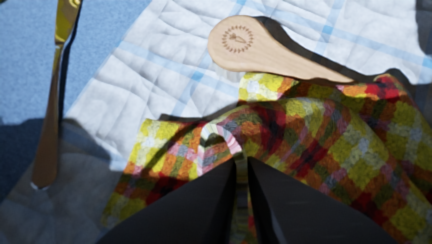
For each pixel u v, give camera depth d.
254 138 0.135
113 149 0.243
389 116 0.211
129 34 0.293
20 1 0.322
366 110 0.212
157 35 0.291
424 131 0.213
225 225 0.110
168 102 0.259
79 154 0.243
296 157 0.173
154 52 0.282
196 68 0.272
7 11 0.317
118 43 0.289
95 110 0.259
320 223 0.078
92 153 0.242
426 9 0.285
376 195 0.188
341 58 0.268
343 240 0.071
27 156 0.245
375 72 0.260
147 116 0.254
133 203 0.217
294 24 0.287
